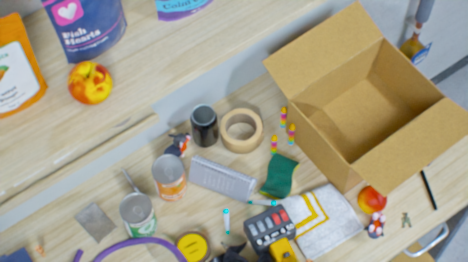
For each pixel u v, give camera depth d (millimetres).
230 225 1787
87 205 1814
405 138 1703
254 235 1650
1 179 1163
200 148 1883
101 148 1549
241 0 1320
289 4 1315
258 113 1929
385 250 1755
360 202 1766
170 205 1813
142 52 1271
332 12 1957
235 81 1922
